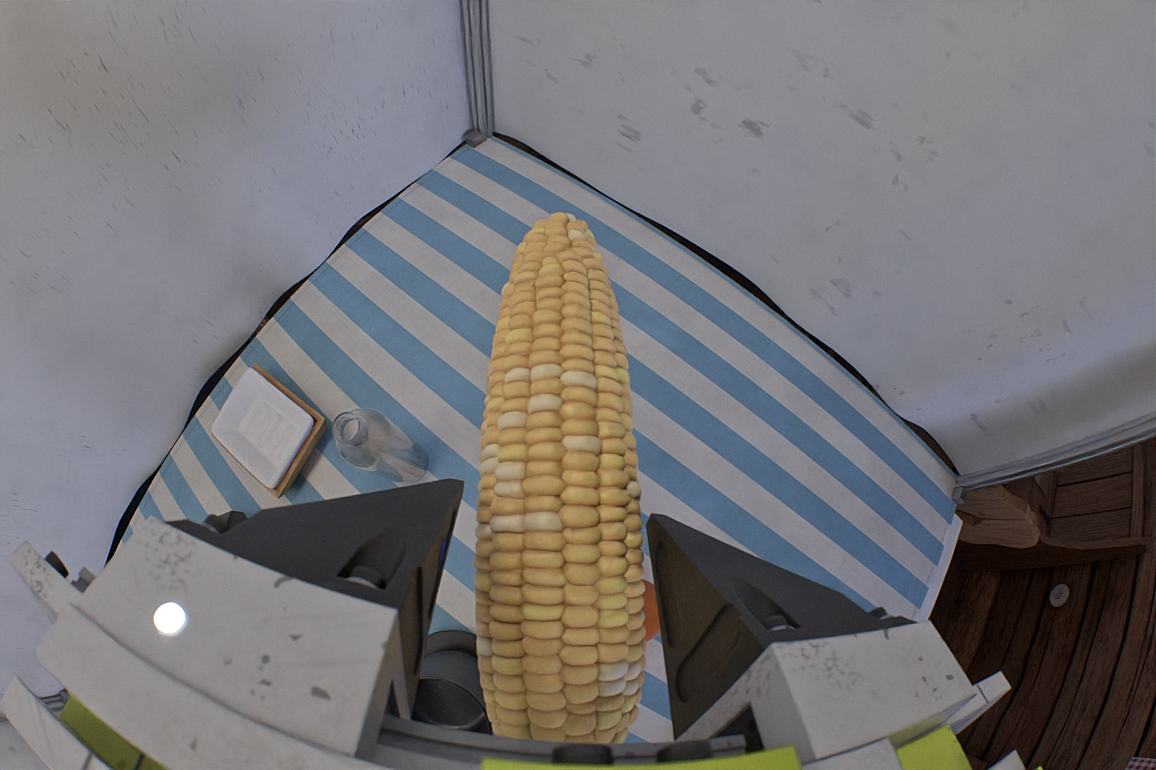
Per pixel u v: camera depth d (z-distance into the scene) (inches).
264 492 15.05
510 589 3.67
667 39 12.10
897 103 9.15
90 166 5.76
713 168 16.33
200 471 14.83
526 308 4.78
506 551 3.83
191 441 15.18
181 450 14.95
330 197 16.97
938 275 12.48
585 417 4.24
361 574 2.05
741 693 2.12
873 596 15.93
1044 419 11.98
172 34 5.51
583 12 12.93
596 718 3.29
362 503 3.05
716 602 2.79
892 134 10.10
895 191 11.48
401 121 16.98
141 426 12.54
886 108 9.57
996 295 10.90
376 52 12.90
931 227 11.29
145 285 10.31
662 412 17.91
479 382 17.58
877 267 14.34
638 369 18.42
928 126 8.85
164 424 13.94
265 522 2.21
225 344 15.94
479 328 18.35
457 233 19.86
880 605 15.80
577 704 3.26
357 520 2.73
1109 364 7.72
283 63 10.15
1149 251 4.12
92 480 10.69
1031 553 34.74
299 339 17.38
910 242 12.40
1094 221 5.81
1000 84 5.87
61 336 7.31
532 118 20.17
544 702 3.20
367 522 2.75
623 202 21.18
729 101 13.14
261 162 12.10
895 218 12.20
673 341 19.02
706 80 12.86
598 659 3.49
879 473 17.95
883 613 2.52
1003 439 14.71
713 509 16.78
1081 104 3.95
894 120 9.68
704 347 19.08
